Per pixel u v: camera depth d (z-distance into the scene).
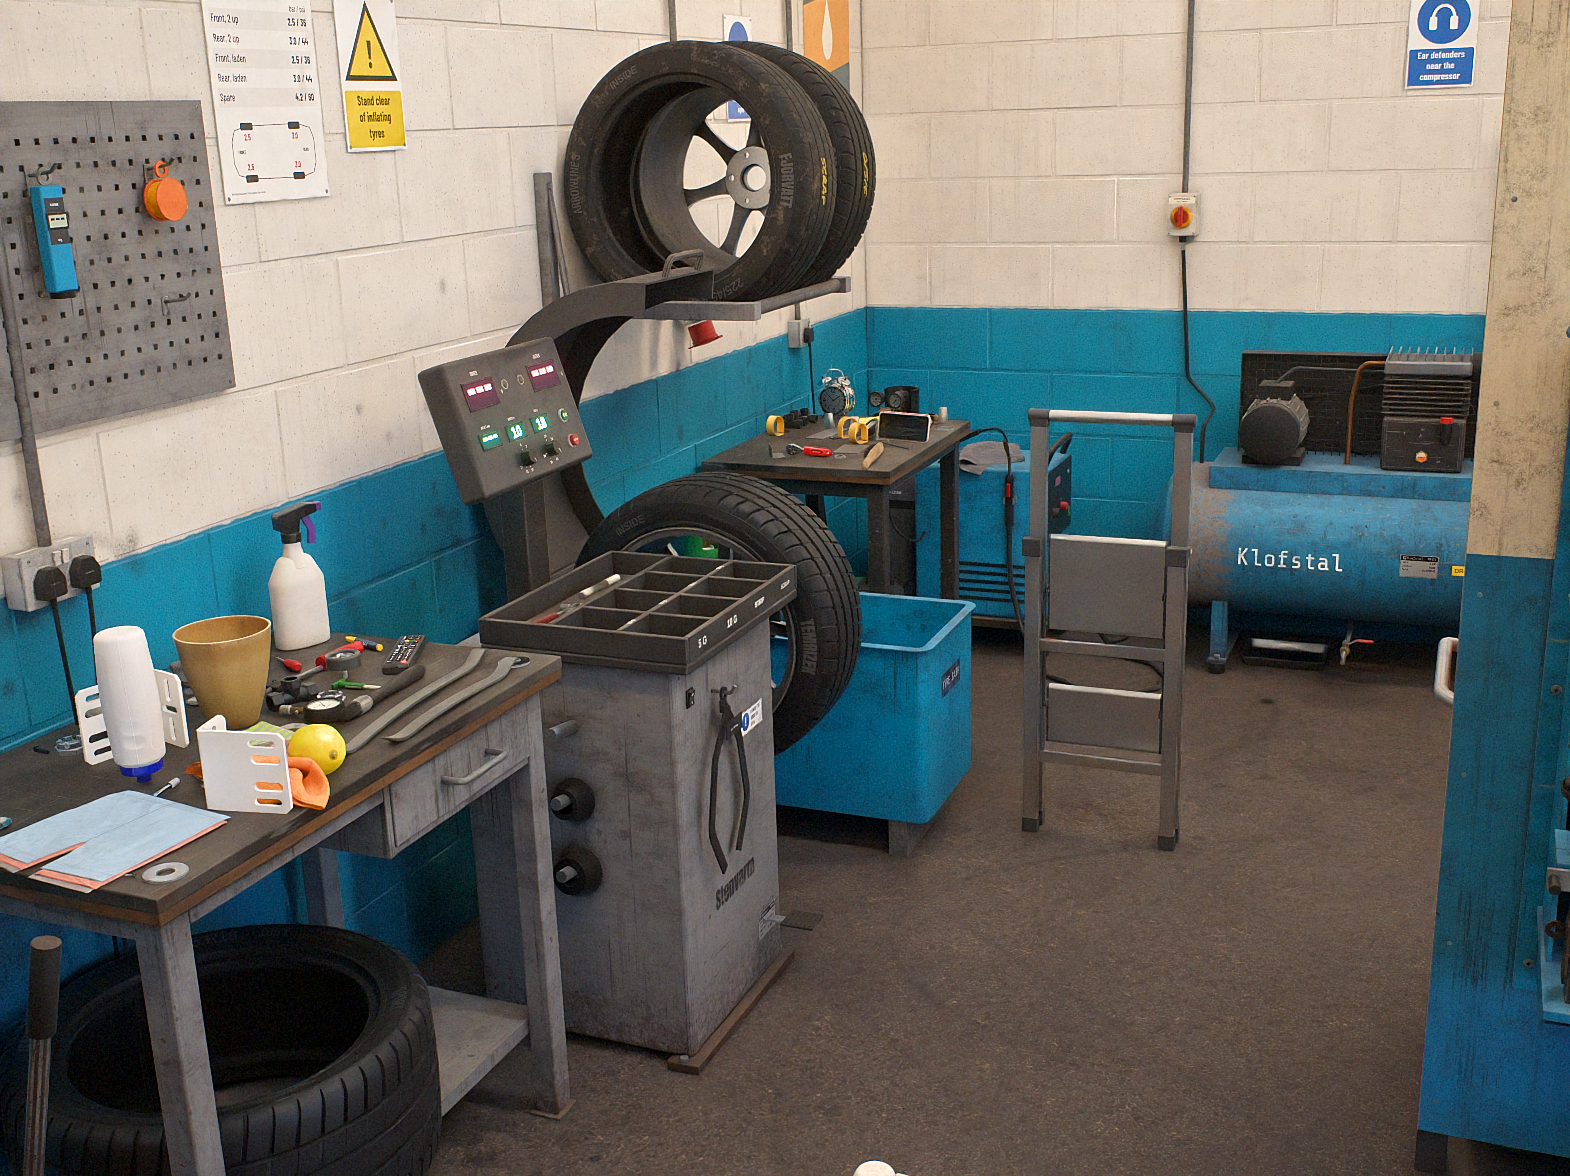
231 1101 2.855
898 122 5.861
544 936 3.017
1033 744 4.218
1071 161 5.664
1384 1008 3.400
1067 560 4.105
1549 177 2.372
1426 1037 2.783
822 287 4.192
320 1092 2.391
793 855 4.195
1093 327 5.786
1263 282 5.527
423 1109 2.580
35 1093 1.837
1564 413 2.446
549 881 3.018
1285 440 5.172
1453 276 5.297
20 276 2.530
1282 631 5.817
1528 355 2.444
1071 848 4.182
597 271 3.988
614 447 4.378
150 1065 2.876
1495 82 5.105
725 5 4.797
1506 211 2.405
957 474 5.311
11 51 2.508
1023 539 4.080
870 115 5.896
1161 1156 2.947
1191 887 3.953
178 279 2.838
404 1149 2.530
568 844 3.239
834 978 3.591
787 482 4.758
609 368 4.319
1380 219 5.336
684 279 3.758
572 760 3.181
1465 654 2.593
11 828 2.274
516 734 2.867
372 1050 2.481
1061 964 3.618
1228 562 5.275
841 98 4.041
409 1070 2.531
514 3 3.773
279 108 3.064
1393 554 5.073
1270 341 5.568
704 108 4.211
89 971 2.803
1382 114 5.251
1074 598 4.124
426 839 3.704
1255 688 5.275
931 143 5.835
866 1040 3.347
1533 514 2.500
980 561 5.593
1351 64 5.248
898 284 6.019
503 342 3.839
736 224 4.306
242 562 3.073
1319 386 5.358
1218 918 3.798
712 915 3.292
